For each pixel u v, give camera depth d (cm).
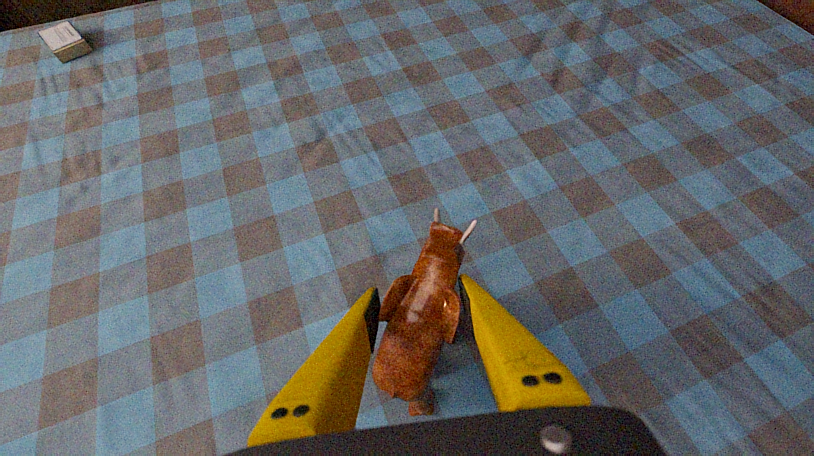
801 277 28.1
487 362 13.1
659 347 25.5
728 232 30.1
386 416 23.4
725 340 25.7
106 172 33.5
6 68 41.0
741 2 47.2
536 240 29.8
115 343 25.8
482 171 33.4
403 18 45.6
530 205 31.5
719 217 30.8
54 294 27.6
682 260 28.8
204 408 23.7
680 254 29.1
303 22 45.3
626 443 6.8
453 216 31.0
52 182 32.9
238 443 22.7
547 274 28.3
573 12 46.2
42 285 28.0
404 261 28.9
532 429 7.3
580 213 31.1
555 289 27.7
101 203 31.8
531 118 36.8
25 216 31.1
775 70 40.4
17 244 29.8
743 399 23.8
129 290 27.7
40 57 42.0
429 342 18.9
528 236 30.0
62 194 32.2
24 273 28.5
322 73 40.4
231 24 45.1
